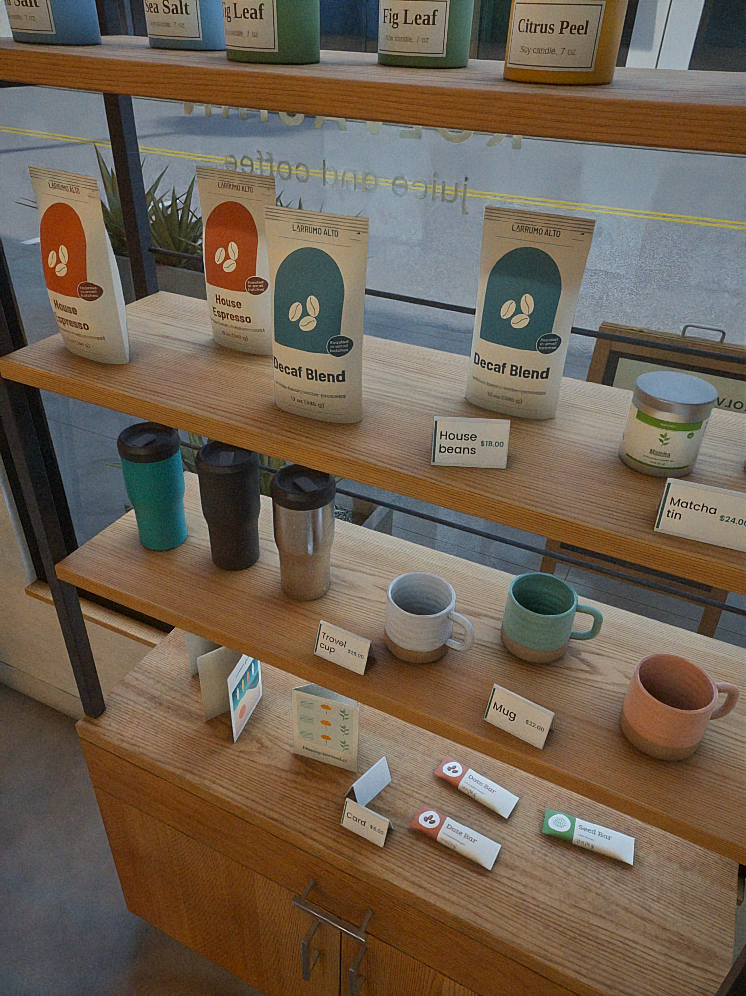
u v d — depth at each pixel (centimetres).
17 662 200.1
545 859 103.7
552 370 73.1
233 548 100.4
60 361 85.4
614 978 91.7
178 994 146.8
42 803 179.8
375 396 80.3
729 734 82.1
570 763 78.2
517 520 64.0
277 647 90.8
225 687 120.3
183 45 70.7
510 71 53.7
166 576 101.4
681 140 45.0
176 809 119.0
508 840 105.9
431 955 104.7
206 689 117.9
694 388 66.0
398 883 100.3
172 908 140.9
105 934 155.6
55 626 180.7
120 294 82.4
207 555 105.5
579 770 77.5
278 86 54.6
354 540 109.4
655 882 101.7
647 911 98.4
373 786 110.5
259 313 85.1
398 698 84.7
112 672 179.4
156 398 78.3
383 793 111.4
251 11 58.8
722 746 80.7
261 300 84.3
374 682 86.6
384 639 92.5
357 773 114.2
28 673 200.5
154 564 103.5
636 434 67.1
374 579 102.1
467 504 65.6
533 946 94.3
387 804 109.9
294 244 67.8
